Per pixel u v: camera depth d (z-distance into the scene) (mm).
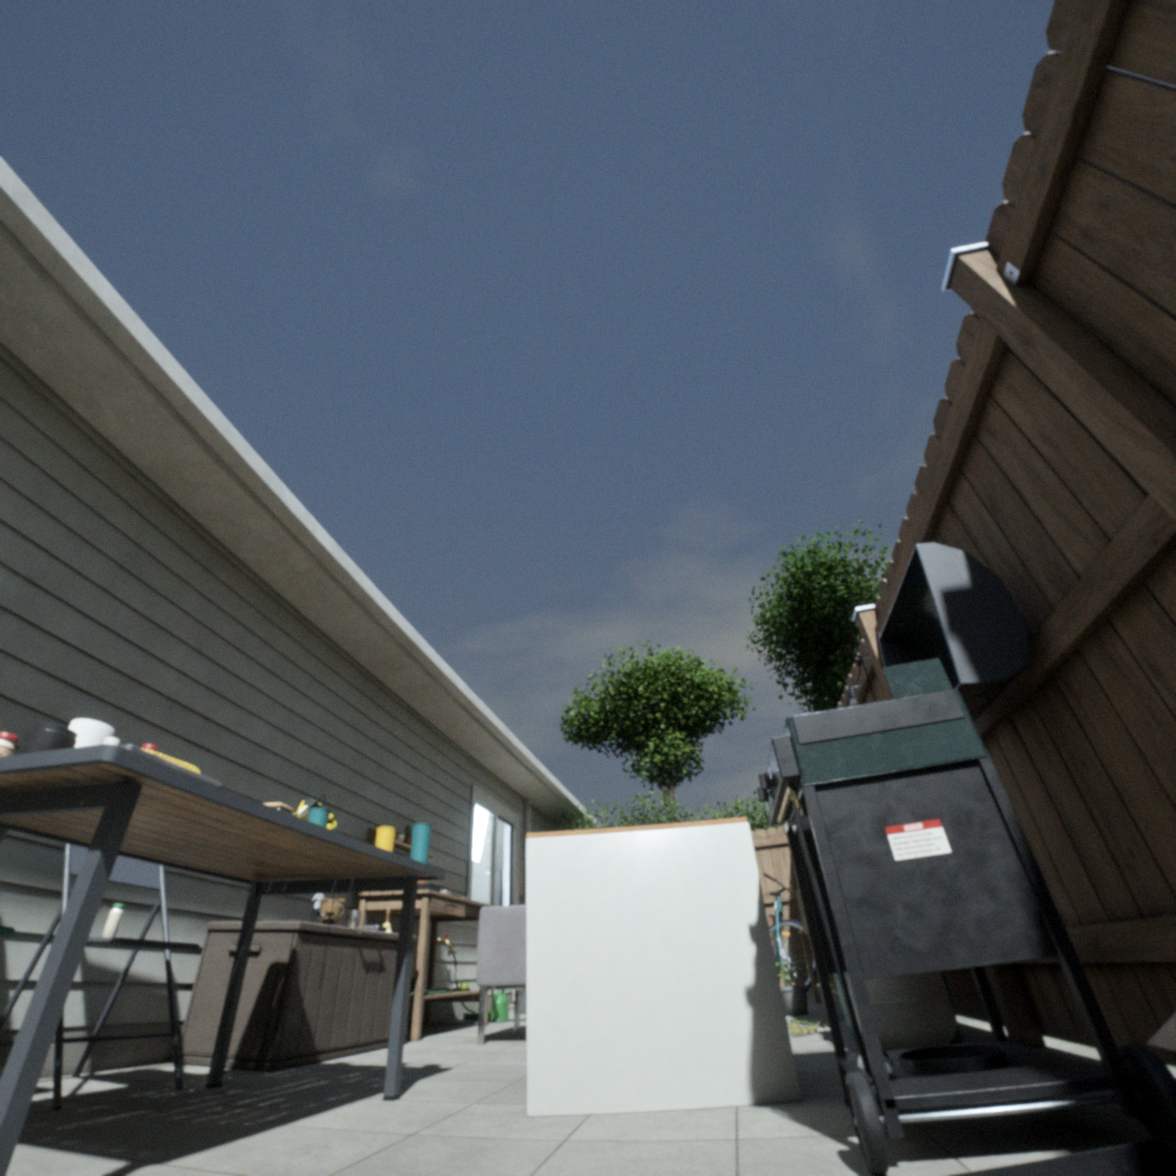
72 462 2308
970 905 1039
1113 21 802
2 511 1985
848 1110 1220
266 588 3441
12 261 1821
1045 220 1065
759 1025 1462
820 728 1316
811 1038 2350
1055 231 1069
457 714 5206
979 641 1323
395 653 4240
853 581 11108
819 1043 2197
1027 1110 839
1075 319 1073
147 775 1009
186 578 2833
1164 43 751
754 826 7682
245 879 2148
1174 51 740
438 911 3605
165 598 2691
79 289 1972
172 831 1441
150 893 2280
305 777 3460
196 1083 1772
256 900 2087
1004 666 1272
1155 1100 787
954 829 1126
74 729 1507
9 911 1753
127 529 2529
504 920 3186
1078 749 1302
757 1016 1476
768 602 12108
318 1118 1374
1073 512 1195
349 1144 1159
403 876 2009
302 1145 1145
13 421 2075
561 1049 1469
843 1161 916
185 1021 2218
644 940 1623
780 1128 1142
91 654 2247
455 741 5770
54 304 1962
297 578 3439
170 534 2777
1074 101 901
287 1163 1027
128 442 2518
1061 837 1415
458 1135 1228
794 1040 2344
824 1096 1368
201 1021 2201
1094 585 1120
